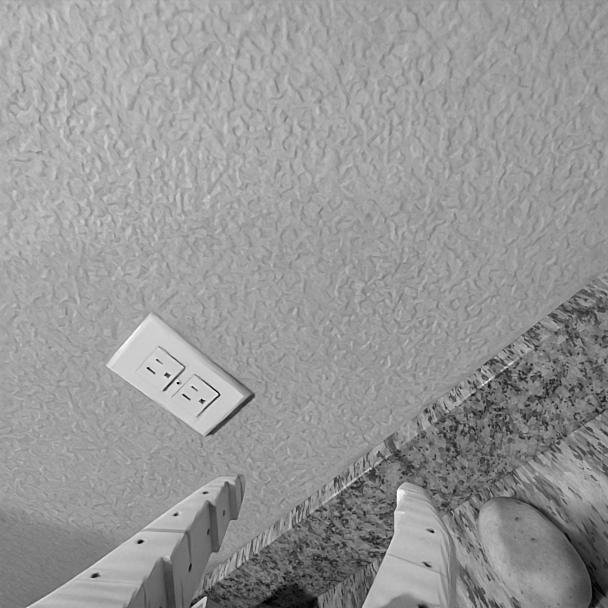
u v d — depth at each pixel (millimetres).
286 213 269
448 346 310
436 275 287
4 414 336
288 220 271
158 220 270
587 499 278
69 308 296
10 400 330
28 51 230
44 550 405
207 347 310
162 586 70
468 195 264
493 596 282
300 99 241
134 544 74
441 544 72
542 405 307
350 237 276
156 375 311
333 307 297
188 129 248
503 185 262
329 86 238
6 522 389
